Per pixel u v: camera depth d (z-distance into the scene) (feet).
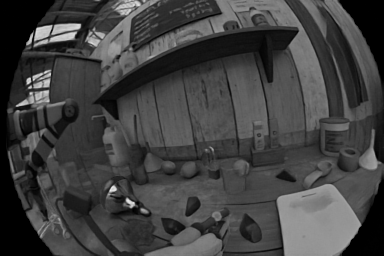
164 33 1.756
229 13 1.333
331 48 0.721
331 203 0.276
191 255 0.211
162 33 1.741
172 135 2.067
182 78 1.853
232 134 1.731
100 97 1.866
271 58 1.079
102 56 2.560
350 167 0.359
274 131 1.186
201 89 1.767
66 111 0.694
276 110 1.452
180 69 1.787
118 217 0.683
